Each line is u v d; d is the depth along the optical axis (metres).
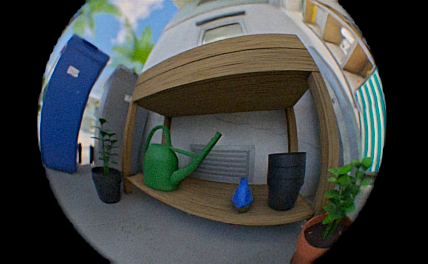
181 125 0.775
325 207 0.075
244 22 0.860
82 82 0.278
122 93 0.603
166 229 0.214
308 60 0.210
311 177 0.373
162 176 0.362
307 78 0.237
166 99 0.480
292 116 0.465
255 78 0.299
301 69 0.217
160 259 0.070
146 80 0.486
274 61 0.255
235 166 0.564
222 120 0.668
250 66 0.280
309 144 0.432
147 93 0.441
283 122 0.526
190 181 0.525
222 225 0.274
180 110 0.635
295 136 0.436
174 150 0.421
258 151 0.543
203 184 0.494
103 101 0.522
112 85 0.516
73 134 0.241
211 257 0.111
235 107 0.551
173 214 0.322
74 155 0.226
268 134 0.545
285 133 0.508
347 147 0.188
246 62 0.288
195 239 0.189
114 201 0.238
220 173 0.583
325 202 0.103
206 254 0.123
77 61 0.186
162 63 0.468
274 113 0.558
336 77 0.308
